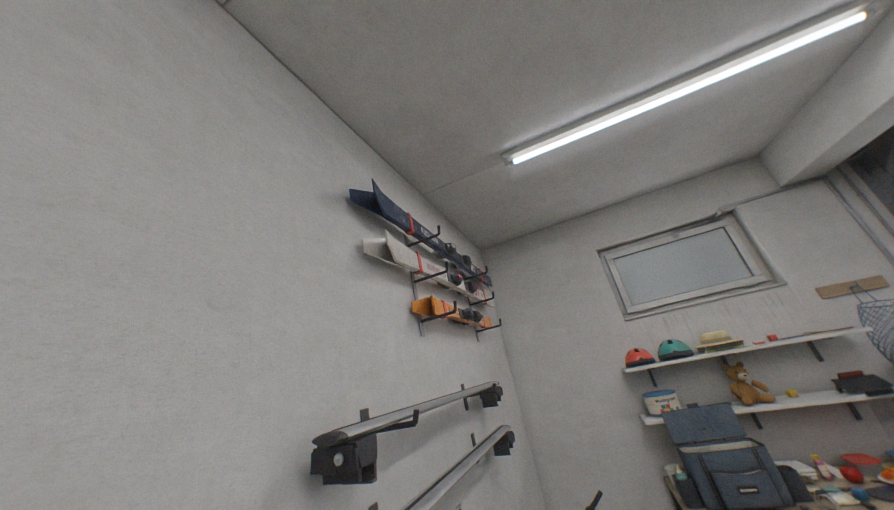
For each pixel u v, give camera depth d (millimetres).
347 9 964
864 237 2084
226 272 659
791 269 2167
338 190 1143
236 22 937
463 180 1925
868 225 2093
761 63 1533
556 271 2744
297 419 701
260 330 687
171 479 484
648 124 1781
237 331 641
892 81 1487
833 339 2009
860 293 2022
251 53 951
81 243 476
